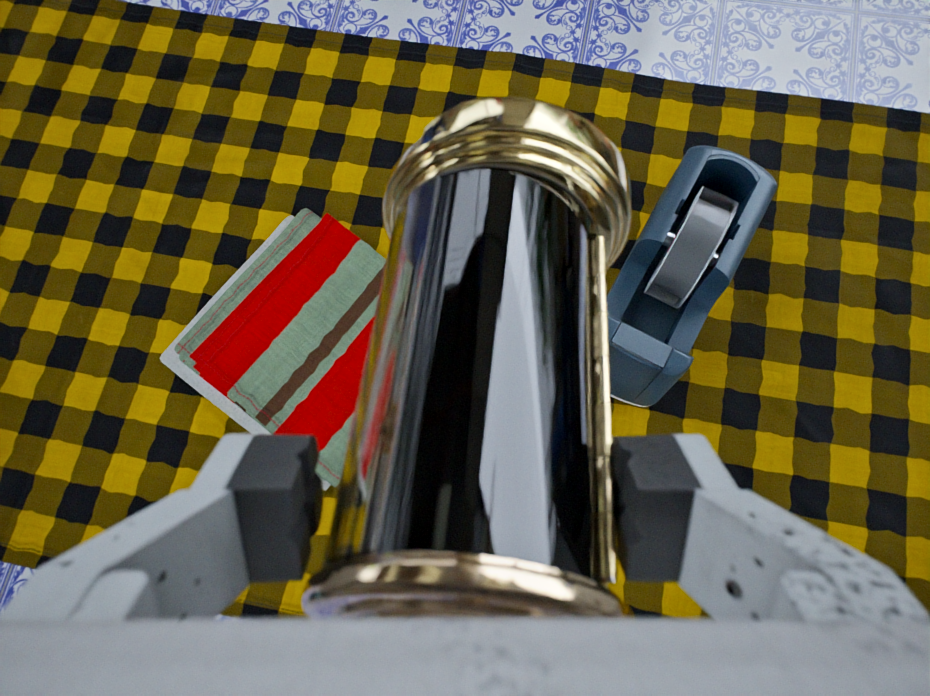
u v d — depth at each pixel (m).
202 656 0.057
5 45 0.472
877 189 0.414
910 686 0.054
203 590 0.091
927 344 0.386
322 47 0.461
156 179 0.438
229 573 0.095
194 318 0.408
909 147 0.420
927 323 0.389
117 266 0.422
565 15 0.460
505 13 0.463
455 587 0.082
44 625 0.061
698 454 0.101
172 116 0.451
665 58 0.447
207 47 0.465
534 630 0.060
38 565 0.374
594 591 0.088
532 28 0.459
